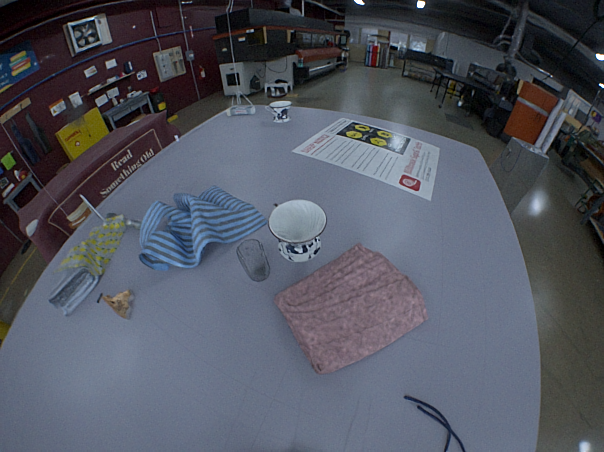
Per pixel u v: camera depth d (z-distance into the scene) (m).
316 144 0.768
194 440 0.209
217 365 0.301
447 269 0.425
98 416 0.182
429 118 3.657
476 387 0.258
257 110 1.074
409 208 0.549
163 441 0.194
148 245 0.375
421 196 0.583
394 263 0.439
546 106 2.250
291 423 0.247
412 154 0.748
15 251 1.300
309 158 0.702
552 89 5.276
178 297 0.378
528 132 2.858
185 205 0.475
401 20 7.915
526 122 2.747
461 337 0.325
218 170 0.667
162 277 0.405
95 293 0.356
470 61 6.442
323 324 0.328
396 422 0.242
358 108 3.674
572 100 4.279
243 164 0.685
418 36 8.443
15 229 1.281
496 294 0.376
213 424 0.233
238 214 0.498
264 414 0.254
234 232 0.478
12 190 1.059
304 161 0.689
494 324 0.332
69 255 0.343
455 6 4.676
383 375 0.296
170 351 0.305
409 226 0.507
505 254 0.446
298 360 0.316
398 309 0.343
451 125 3.550
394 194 0.585
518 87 2.434
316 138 0.803
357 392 0.280
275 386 0.286
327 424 0.247
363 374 0.299
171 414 0.230
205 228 0.407
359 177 0.633
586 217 1.689
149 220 0.421
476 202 0.581
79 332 0.283
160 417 0.222
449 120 3.751
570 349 0.827
